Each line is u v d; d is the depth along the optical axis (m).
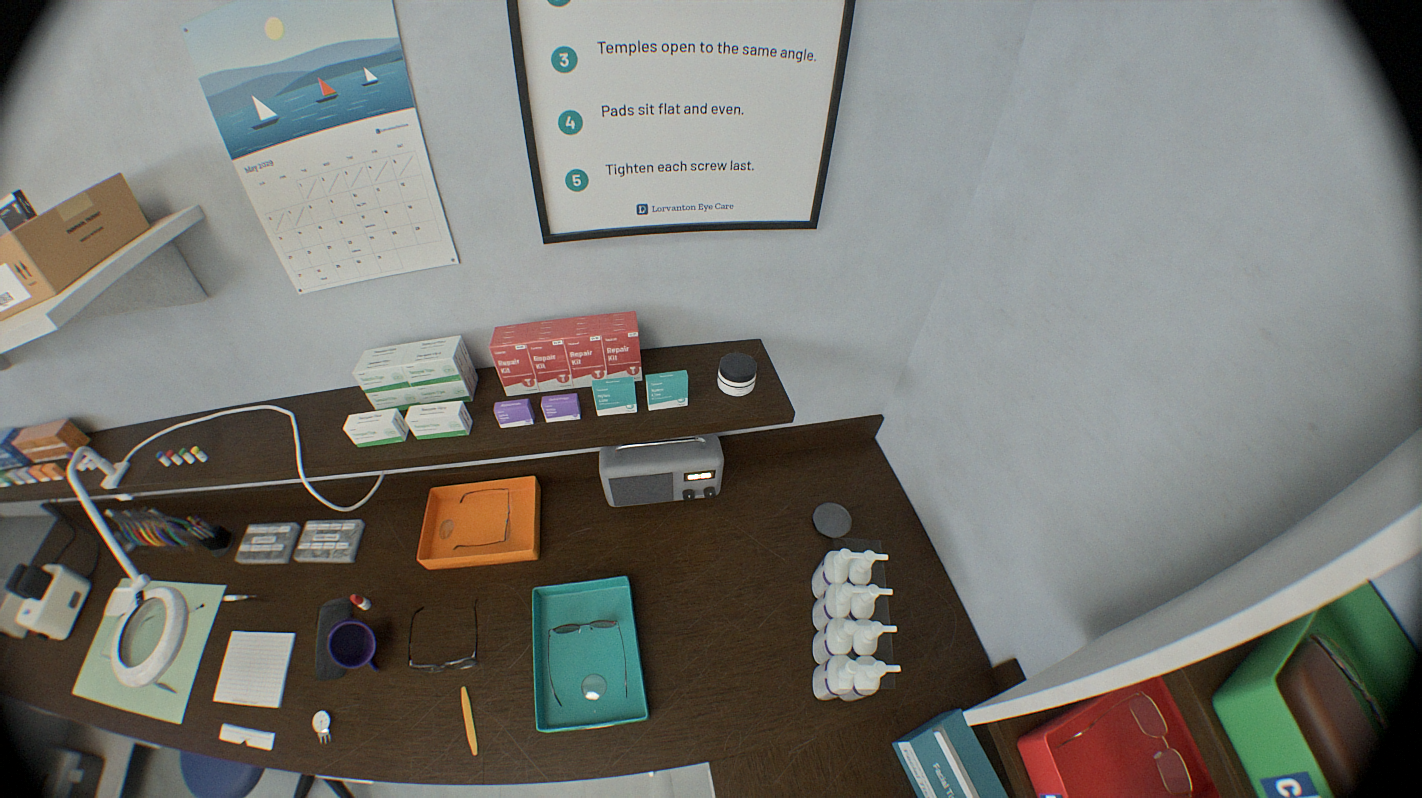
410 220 0.507
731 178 0.559
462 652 0.687
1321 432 0.193
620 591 0.797
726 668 0.702
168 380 0.545
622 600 0.784
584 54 0.409
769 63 0.450
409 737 0.563
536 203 0.524
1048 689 0.284
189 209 0.365
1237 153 0.229
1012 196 0.558
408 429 0.611
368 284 0.558
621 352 0.654
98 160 0.270
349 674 0.620
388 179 0.459
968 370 0.734
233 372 0.585
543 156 0.488
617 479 0.833
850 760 0.580
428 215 0.510
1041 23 0.401
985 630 0.705
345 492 0.865
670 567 0.842
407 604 0.739
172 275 0.400
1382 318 0.131
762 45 0.432
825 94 0.487
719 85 0.463
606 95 0.450
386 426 0.565
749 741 0.611
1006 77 0.484
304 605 0.698
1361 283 0.144
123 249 0.285
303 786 0.885
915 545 0.876
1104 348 0.449
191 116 0.304
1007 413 0.647
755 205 0.595
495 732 0.594
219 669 0.556
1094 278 0.448
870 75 0.480
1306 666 0.114
